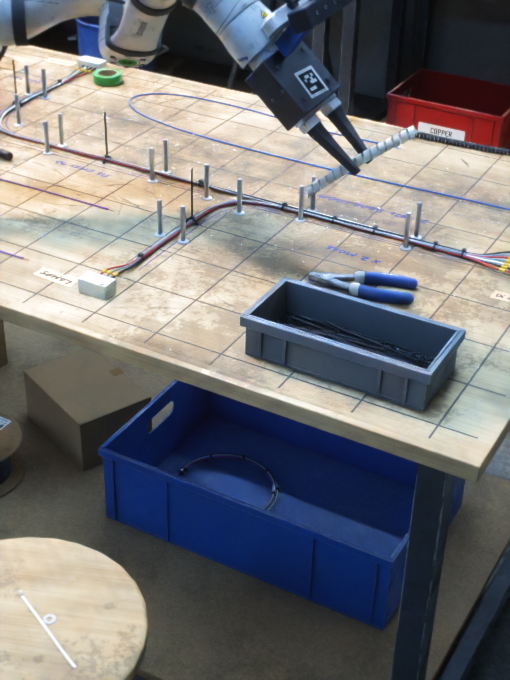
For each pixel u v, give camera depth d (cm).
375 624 200.0
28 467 235.6
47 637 136.0
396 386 138.8
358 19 354.5
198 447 241.7
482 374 145.8
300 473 235.2
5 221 178.9
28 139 205.4
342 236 177.2
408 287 163.2
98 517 223.2
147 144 205.9
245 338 147.2
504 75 410.2
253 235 176.8
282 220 181.4
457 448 132.7
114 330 152.7
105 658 133.5
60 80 229.3
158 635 197.9
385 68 431.8
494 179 196.4
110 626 137.7
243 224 179.9
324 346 140.6
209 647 195.9
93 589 142.9
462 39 411.6
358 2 350.8
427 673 192.1
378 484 232.7
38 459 237.9
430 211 185.3
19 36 172.2
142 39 167.5
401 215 183.8
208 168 184.5
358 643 197.4
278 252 172.3
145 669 191.5
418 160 202.5
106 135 196.2
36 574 144.8
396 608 204.1
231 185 192.0
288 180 194.2
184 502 209.9
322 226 179.9
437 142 209.6
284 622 201.1
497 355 149.6
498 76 411.5
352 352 138.9
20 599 141.1
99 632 136.9
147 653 194.4
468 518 225.3
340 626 200.6
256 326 144.5
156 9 158.1
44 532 219.2
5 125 211.9
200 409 246.5
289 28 142.5
